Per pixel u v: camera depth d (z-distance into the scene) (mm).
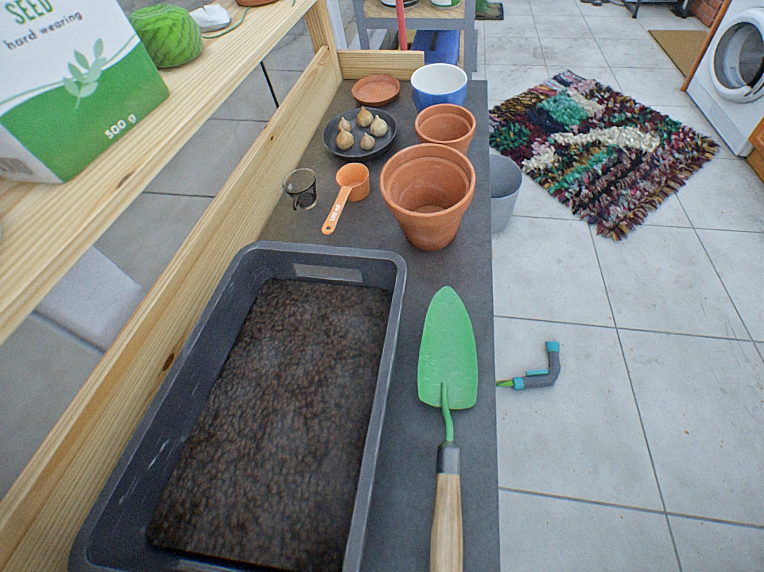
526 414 1107
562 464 1019
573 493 974
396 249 616
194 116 346
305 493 352
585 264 1470
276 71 2745
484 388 460
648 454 1028
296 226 659
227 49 443
